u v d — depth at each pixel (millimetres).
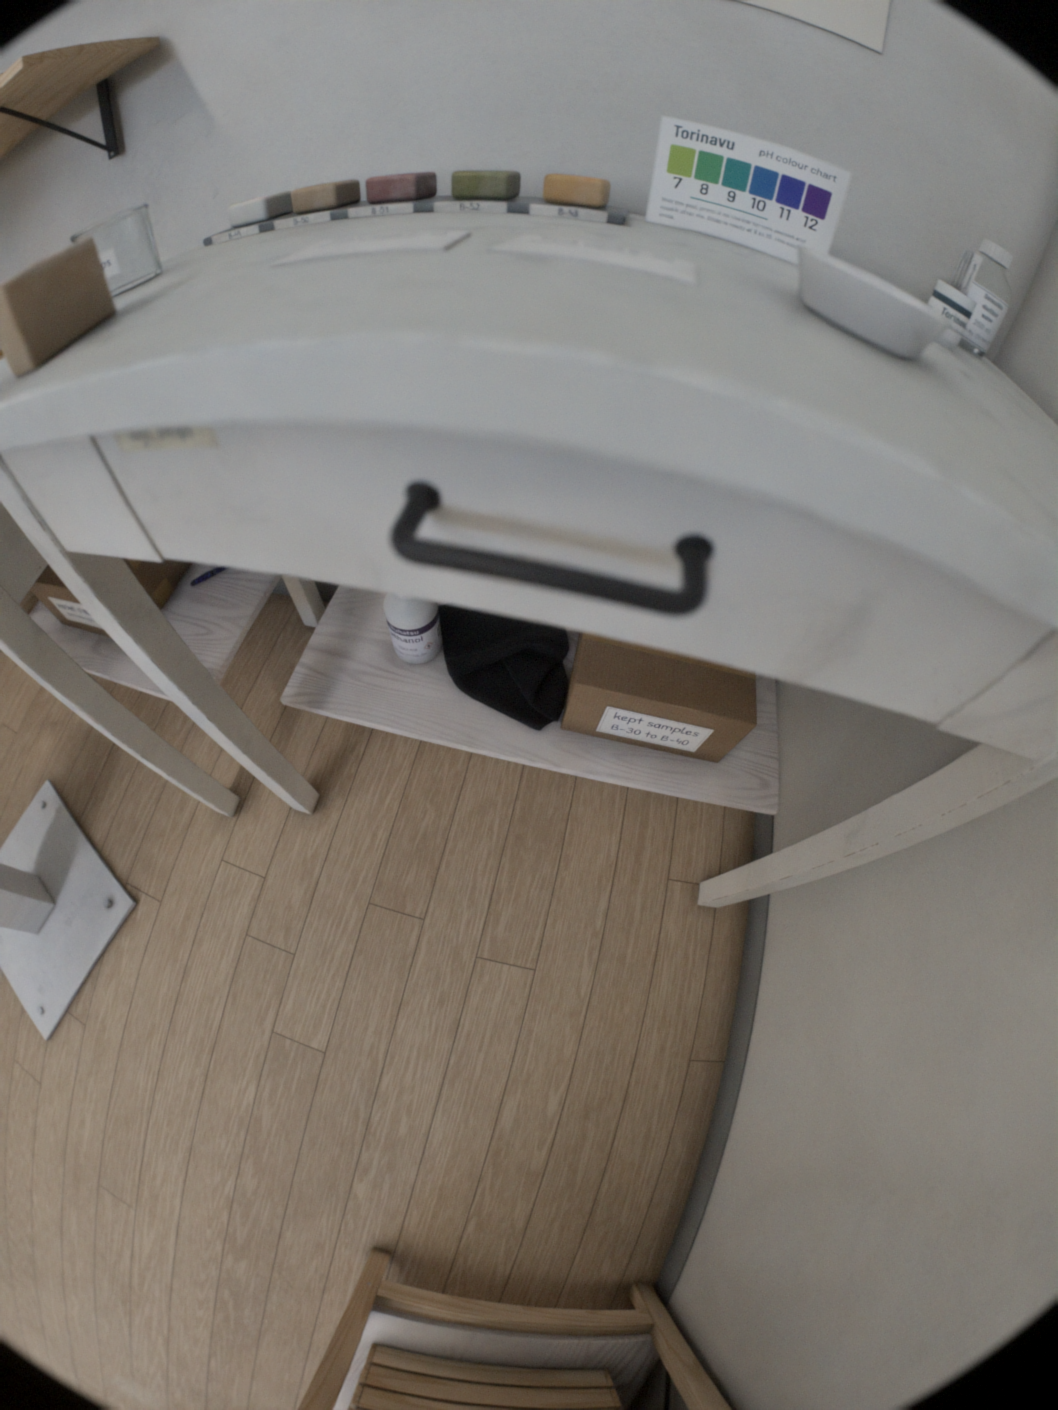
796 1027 534
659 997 743
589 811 916
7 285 86
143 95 165
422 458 172
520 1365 250
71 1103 511
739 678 648
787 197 226
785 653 215
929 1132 224
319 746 961
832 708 713
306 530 220
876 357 135
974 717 204
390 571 235
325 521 212
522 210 257
